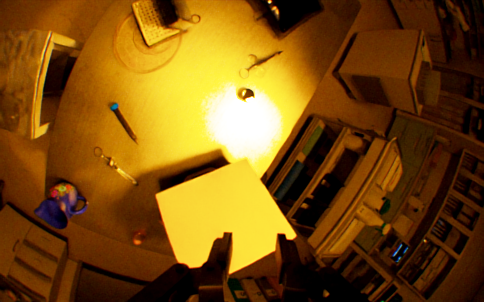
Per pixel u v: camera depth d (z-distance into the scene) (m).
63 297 0.739
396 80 0.977
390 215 1.872
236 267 0.303
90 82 0.313
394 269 1.772
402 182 1.902
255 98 0.493
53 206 0.306
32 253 0.635
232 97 0.468
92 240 1.293
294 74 0.509
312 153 1.644
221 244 0.118
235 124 0.500
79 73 0.291
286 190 1.607
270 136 0.556
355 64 1.336
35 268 0.564
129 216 0.472
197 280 0.086
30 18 0.395
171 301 0.080
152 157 0.444
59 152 0.325
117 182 0.425
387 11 1.627
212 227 0.349
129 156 0.418
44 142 0.859
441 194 1.590
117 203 0.444
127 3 0.275
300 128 1.722
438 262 1.100
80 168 0.367
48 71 0.710
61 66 0.758
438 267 1.153
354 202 0.965
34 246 0.693
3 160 0.618
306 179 1.763
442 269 1.076
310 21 0.459
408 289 1.393
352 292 0.065
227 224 0.355
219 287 0.073
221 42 0.403
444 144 1.658
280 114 0.541
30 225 0.803
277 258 0.120
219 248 0.113
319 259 2.369
